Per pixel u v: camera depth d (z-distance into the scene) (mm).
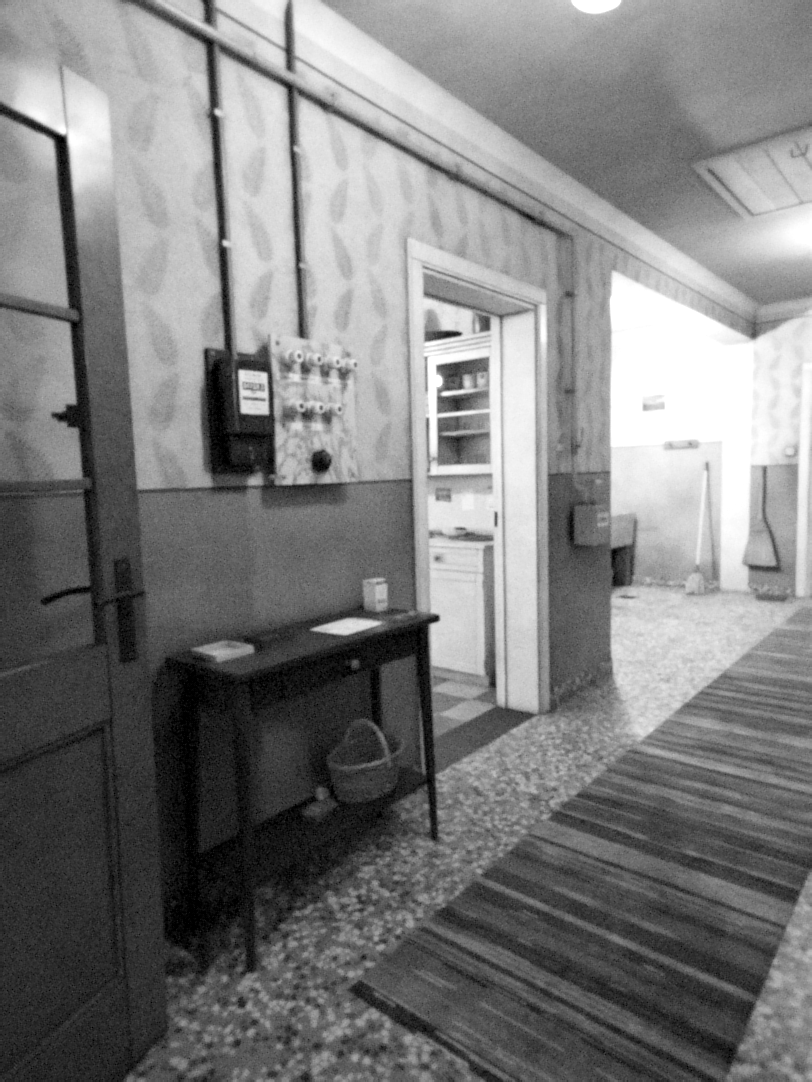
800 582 6564
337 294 2385
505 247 3203
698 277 5313
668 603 6466
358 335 2473
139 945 1546
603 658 4251
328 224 2341
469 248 2982
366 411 2520
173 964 1859
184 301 1932
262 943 1926
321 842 2022
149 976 1576
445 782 2868
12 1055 1296
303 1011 1683
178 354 1923
